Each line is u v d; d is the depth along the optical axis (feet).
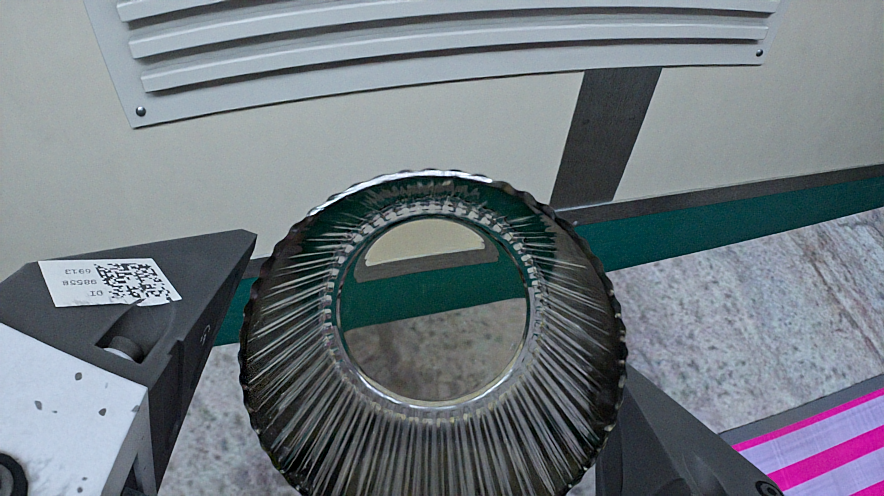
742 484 0.325
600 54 1.167
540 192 1.525
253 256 1.465
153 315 0.279
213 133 1.124
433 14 0.984
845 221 1.142
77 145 1.044
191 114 1.057
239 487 0.772
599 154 1.444
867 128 1.631
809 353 0.930
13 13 0.778
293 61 0.994
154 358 0.241
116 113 1.015
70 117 0.986
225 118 1.102
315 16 0.932
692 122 1.425
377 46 1.011
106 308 0.257
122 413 0.201
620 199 1.633
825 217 2.070
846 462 0.783
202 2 0.852
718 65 1.273
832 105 1.489
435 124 1.251
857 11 1.190
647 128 1.409
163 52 0.906
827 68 1.349
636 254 1.907
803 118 1.511
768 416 0.856
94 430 0.191
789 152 1.638
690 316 0.979
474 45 1.056
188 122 1.085
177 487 0.762
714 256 1.065
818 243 1.097
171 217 1.283
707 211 1.795
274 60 0.982
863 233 1.122
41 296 0.239
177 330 0.268
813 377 0.899
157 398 0.238
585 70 1.206
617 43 1.150
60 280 0.257
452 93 1.190
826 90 1.426
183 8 0.851
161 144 1.109
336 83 1.088
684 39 1.172
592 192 1.568
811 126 1.552
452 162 1.359
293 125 1.161
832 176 1.807
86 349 0.223
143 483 0.247
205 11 0.892
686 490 0.306
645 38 1.152
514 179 1.459
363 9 0.943
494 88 1.203
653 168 1.549
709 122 1.439
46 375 0.197
